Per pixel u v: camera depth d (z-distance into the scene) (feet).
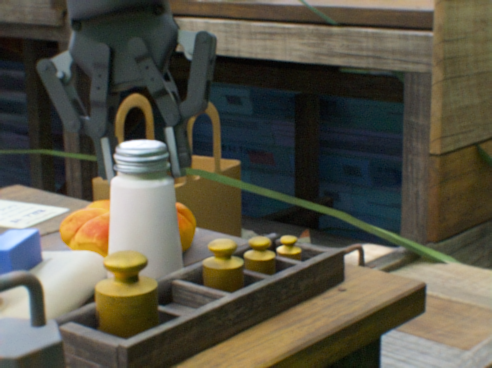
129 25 2.435
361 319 2.304
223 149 10.161
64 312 2.281
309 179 9.008
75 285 2.381
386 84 8.260
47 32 6.901
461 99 5.159
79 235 2.676
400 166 8.814
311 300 2.400
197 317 2.083
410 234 5.295
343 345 2.262
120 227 2.401
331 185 9.392
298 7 5.551
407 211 5.279
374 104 8.793
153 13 2.429
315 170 9.057
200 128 10.350
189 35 2.434
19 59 11.505
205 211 5.396
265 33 5.668
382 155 8.941
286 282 2.320
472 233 5.471
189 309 2.278
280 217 8.439
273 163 9.802
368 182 9.127
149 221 2.385
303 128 8.930
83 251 2.564
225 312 2.155
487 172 5.501
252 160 9.973
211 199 5.431
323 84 8.694
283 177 9.757
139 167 2.373
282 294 2.314
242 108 9.890
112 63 2.450
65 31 6.778
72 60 2.489
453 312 4.111
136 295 2.012
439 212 5.157
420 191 5.204
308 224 9.103
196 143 10.398
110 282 2.059
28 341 1.790
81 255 2.536
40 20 6.771
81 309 2.123
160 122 10.754
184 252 2.773
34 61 8.568
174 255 2.438
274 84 9.065
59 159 12.064
